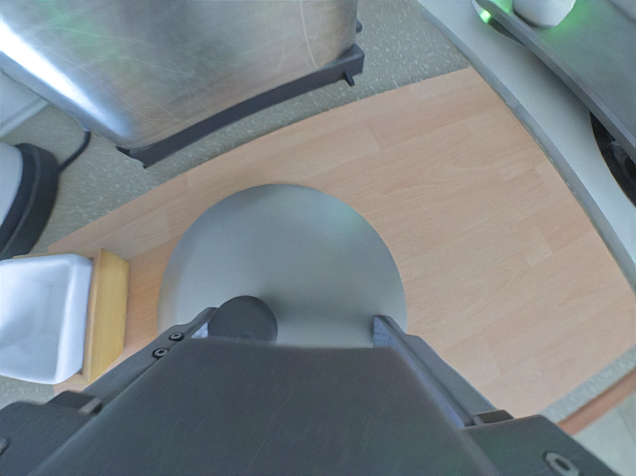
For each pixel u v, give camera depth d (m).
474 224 0.138
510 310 0.121
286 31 0.116
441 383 0.054
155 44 0.092
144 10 0.078
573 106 0.154
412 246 0.139
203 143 0.182
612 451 0.655
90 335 0.106
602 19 0.164
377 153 0.159
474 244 0.135
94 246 0.162
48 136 0.218
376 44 0.197
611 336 0.108
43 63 0.076
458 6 0.201
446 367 0.062
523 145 0.150
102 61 0.087
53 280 0.132
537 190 0.140
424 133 0.160
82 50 0.079
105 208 0.175
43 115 0.233
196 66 0.113
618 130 0.122
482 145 0.153
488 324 0.120
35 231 0.170
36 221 0.169
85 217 0.176
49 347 0.112
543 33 0.162
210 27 0.097
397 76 0.183
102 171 0.188
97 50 0.082
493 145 0.152
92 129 0.129
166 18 0.084
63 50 0.075
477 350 0.117
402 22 0.205
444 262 0.134
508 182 0.143
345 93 0.181
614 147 0.172
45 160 0.184
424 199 0.146
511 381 0.110
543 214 0.134
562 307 0.117
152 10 0.079
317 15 0.114
